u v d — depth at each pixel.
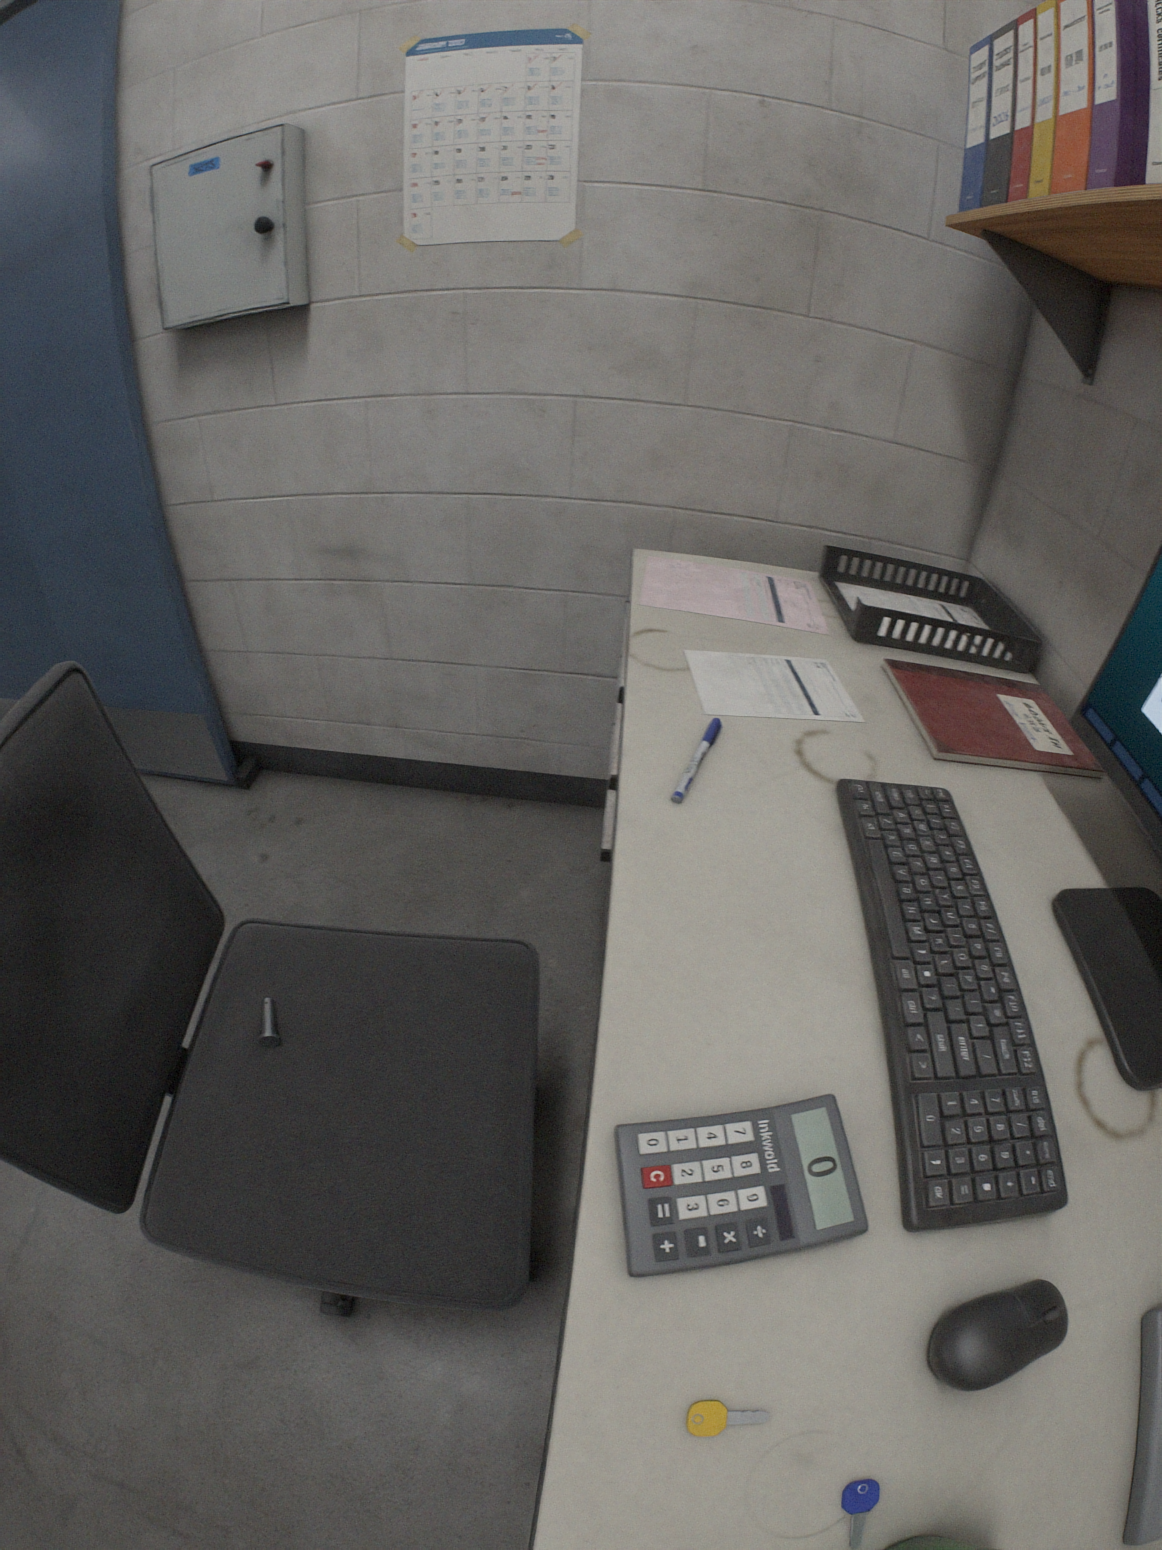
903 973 0.429
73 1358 0.550
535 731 1.512
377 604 1.329
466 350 0.957
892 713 0.733
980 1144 0.322
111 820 0.544
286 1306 0.728
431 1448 0.573
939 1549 0.109
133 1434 0.479
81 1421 0.462
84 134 0.543
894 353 0.848
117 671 1.419
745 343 0.892
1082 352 0.599
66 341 0.844
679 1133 0.349
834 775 0.637
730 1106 0.375
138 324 0.909
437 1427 0.602
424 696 1.482
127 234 0.770
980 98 0.391
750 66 0.547
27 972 0.405
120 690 1.462
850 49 0.482
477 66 0.591
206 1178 0.523
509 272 0.856
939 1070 0.364
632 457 1.062
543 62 0.583
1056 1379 0.190
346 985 0.722
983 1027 0.384
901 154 0.600
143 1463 0.442
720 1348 0.254
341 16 0.503
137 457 1.029
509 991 0.740
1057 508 0.763
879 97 0.535
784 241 0.758
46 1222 0.728
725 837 0.565
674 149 0.677
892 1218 0.305
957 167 0.585
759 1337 0.257
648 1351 0.255
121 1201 0.459
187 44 0.494
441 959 0.766
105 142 0.572
